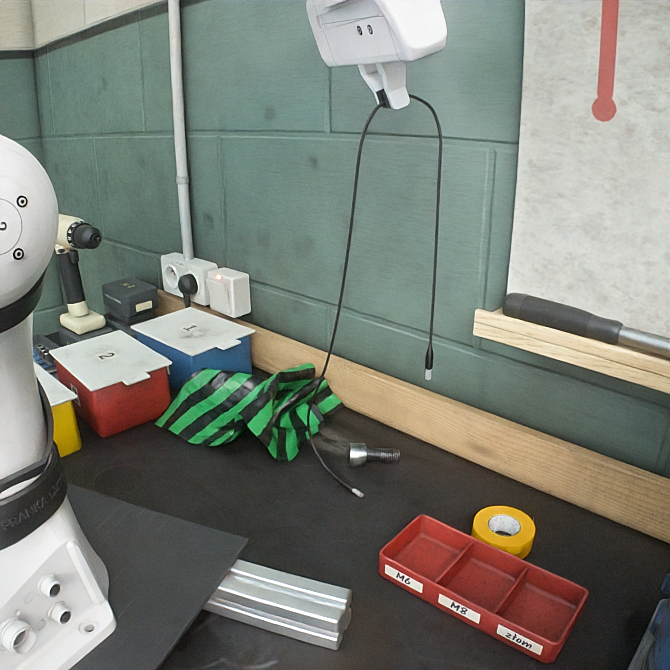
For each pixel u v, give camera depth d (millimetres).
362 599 516
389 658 451
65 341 1051
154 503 648
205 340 889
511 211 617
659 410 557
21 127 1418
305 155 808
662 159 473
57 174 1449
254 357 987
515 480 683
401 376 803
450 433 734
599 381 599
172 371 903
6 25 1301
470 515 626
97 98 1188
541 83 531
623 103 482
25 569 370
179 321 968
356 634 477
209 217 1011
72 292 1026
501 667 435
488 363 696
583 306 572
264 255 935
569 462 621
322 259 845
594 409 612
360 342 840
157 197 1116
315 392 673
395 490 673
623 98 480
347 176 766
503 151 602
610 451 610
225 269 1002
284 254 900
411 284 745
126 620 431
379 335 810
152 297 1076
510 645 453
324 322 881
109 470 707
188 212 1032
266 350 958
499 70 574
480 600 504
